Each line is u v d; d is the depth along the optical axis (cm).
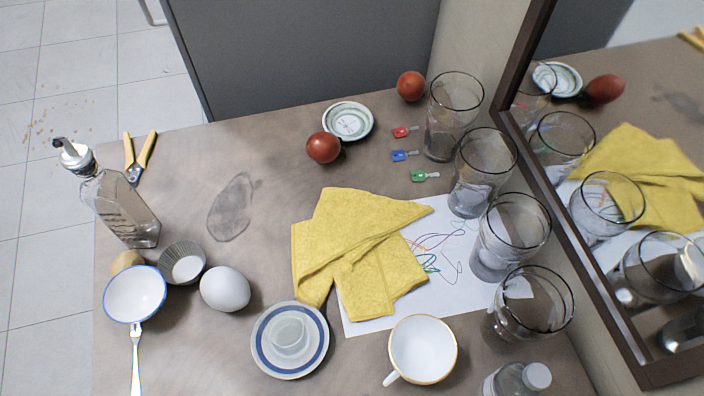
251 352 65.1
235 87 91.4
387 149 84.2
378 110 89.0
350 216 74.8
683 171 42.0
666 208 44.8
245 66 87.7
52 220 158.2
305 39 86.1
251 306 68.6
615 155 50.0
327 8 81.7
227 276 64.5
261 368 62.3
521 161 67.8
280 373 62.3
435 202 78.5
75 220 158.4
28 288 145.6
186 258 72.3
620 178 50.0
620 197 50.7
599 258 56.7
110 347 65.1
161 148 83.2
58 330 139.1
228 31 80.2
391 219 75.5
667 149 43.2
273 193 78.8
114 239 73.7
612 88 48.2
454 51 86.2
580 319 65.1
